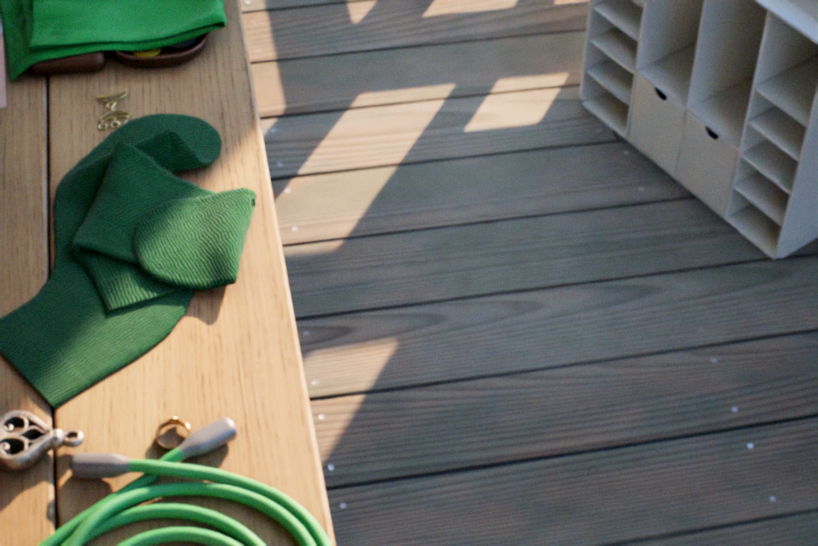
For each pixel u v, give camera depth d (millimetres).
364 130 2417
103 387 861
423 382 2045
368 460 1948
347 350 2082
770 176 2152
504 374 2061
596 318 2135
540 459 1958
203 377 869
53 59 1059
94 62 1061
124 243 932
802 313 2149
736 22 2185
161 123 1026
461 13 2651
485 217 2279
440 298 2157
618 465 1950
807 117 2049
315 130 2415
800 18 1984
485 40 2601
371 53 2562
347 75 2518
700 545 1861
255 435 839
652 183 2342
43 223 958
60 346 879
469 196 2311
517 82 2514
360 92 2486
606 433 1987
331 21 2627
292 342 890
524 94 2492
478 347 2091
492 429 1989
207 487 804
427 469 1940
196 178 991
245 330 896
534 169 2359
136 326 892
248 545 780
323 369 2057
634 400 2028
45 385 858
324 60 2546
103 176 970
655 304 2156
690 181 2315
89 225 937
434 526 1876
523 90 2503
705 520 1889
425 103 2469
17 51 1074
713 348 2098
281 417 849
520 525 1880
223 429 827
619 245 2241
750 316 2143
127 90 1056
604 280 2193
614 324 2127
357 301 2149
